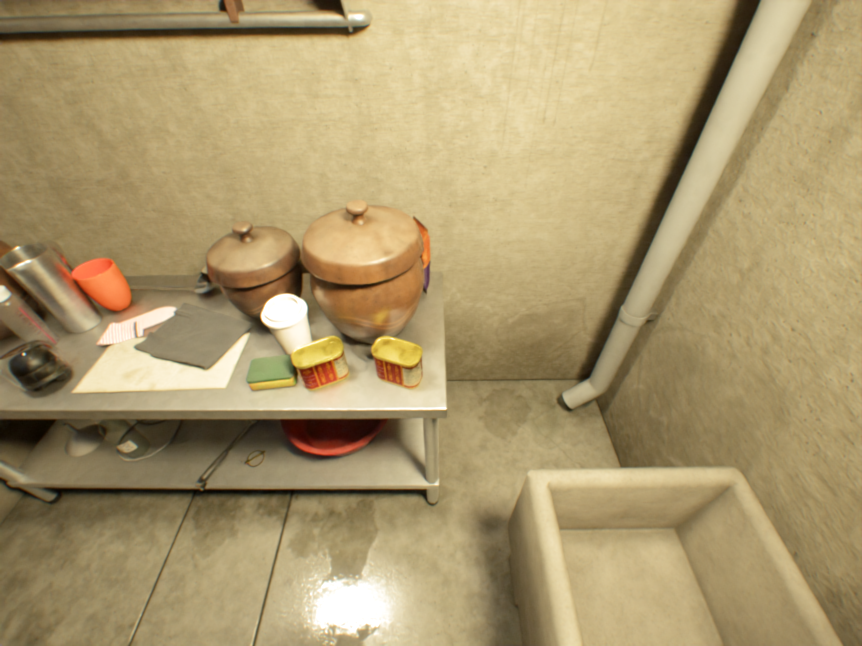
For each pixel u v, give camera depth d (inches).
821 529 23.24
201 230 40.80
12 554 42.30
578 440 51.74
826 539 22.92
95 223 40.15
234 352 33.65
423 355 33.27
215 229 40.72
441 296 39.04
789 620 22.50
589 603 30.01
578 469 28.34
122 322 36.69
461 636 36.82
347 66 30.24
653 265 35.82
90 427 45.82
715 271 32.25
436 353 33.42
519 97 31.79
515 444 51.48
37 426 49.04
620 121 33.07
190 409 29.57
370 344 34.32
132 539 43.43
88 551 42.53
